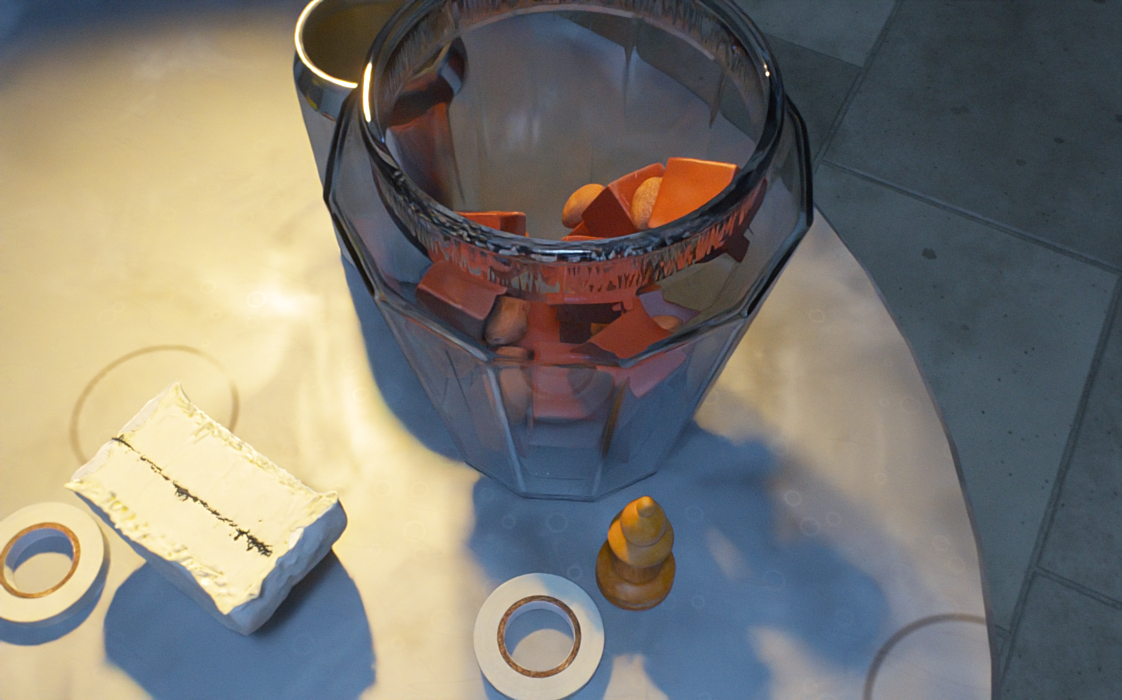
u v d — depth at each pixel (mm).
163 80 563
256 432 460
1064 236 1454
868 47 1633
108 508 384
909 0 1686
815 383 473
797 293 497
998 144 1537
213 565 373
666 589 414
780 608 422
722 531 438
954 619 420
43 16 587
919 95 1584
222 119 550
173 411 404
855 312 492
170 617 419
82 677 407
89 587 417
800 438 460
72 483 389
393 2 439
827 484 449
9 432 459
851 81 1597
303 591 425
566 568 430
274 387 471
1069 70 1611
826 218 523
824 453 456
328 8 423
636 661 411
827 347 483
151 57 571
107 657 411
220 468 392
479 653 403
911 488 448
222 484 388
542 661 411
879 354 481
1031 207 1479
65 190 526
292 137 544
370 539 436
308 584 426
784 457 455
